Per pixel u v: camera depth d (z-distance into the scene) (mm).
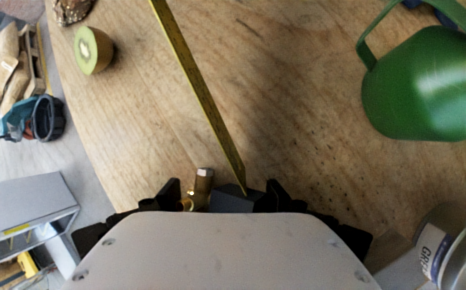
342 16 141
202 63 169
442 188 126
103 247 52
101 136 198
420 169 133
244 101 164
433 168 129
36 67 1463
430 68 65
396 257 87
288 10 151
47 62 1437
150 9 179
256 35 158
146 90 182
